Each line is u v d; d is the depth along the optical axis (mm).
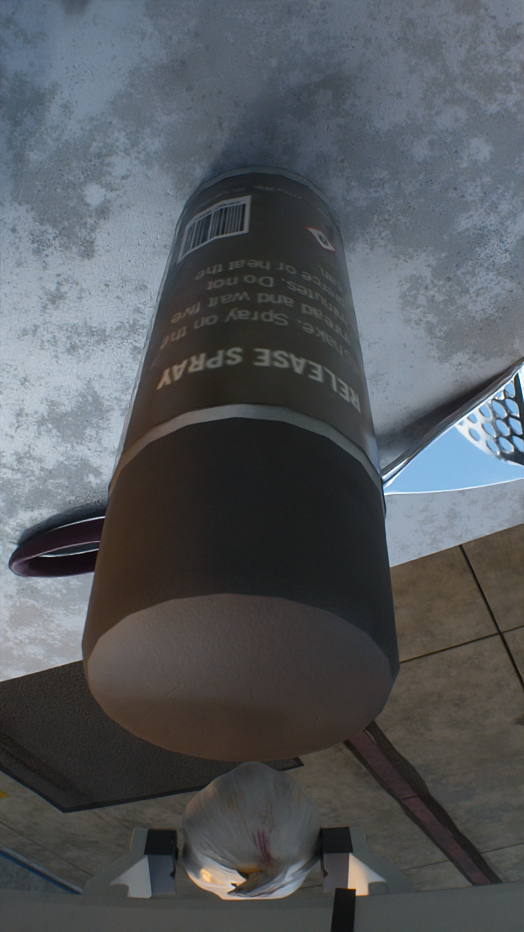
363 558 143
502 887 198
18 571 402
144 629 130
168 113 263
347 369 190
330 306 209
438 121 263
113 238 295
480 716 2101
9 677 493
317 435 160
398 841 2700
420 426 353
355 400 182
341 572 135
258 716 148
